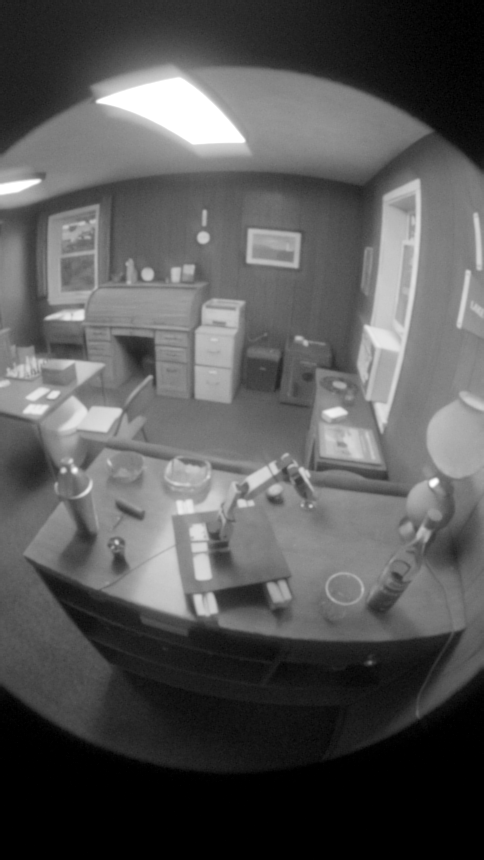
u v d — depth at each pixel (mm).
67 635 1305
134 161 2186
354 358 3040
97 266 3621
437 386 1093
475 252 712
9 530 1841
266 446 2916
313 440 2220
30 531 1880
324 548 791
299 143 1621
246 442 2952
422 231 1191
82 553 723
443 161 695
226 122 1168
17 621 1269
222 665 925
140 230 3375
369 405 2133
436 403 1090
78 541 753
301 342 3434
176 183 3020
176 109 924
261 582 655
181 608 632
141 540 785
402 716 479
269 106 982
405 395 1474
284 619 618
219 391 3482
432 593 634
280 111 1041
